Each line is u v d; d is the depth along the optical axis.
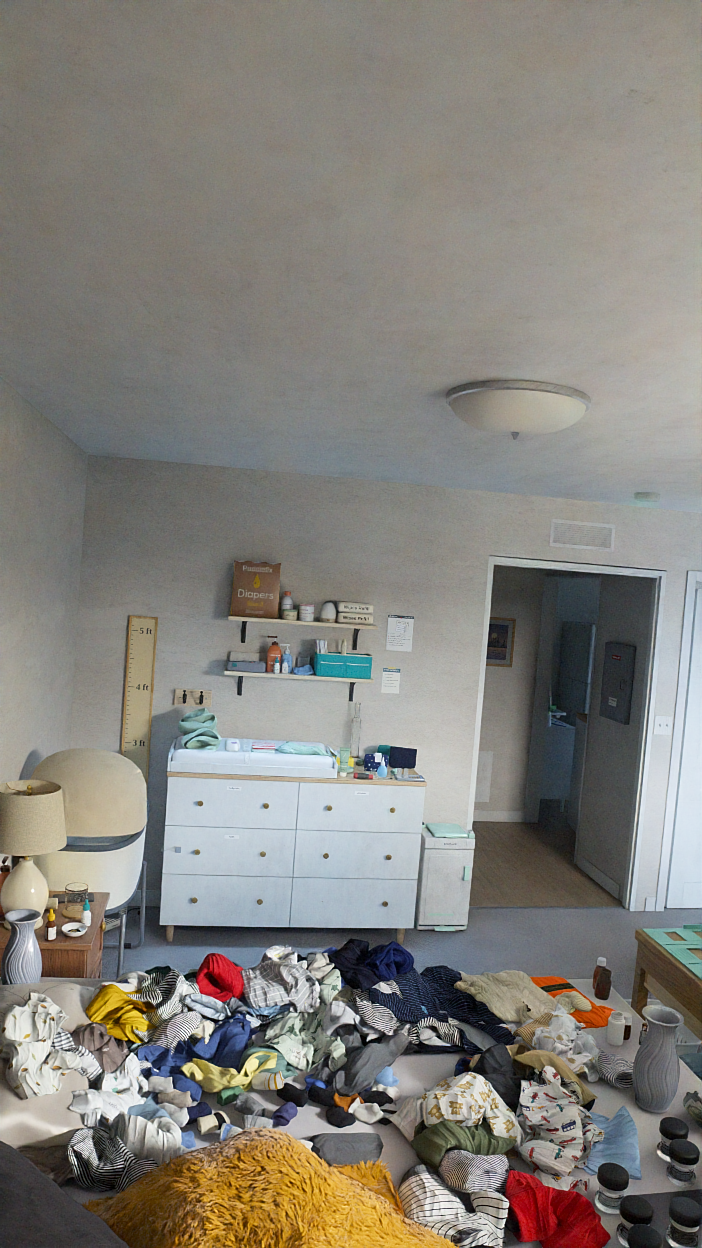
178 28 0.870
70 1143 1.636
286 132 1.075
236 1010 2.271
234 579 4.410
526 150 1.074
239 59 0.921
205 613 4.527
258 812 4.101
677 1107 2.050
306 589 4.603
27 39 0.899
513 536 4.765
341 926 4.193
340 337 1.987
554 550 4.806
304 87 0.969
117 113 1.050
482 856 5.878
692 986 2.456
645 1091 2.018
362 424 3.049
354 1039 2.230
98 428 3.539
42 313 1.944
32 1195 1.238
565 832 6.635
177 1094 1.902
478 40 0.857
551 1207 1.618
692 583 4.934
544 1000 2.543
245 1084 2.006
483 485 4.491
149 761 4.519
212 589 4.526
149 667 4.479
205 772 4.053
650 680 4.962
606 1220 1.640
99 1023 2.064
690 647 5.009
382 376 2.329
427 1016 2.419
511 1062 2.068
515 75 0.913
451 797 4.785
